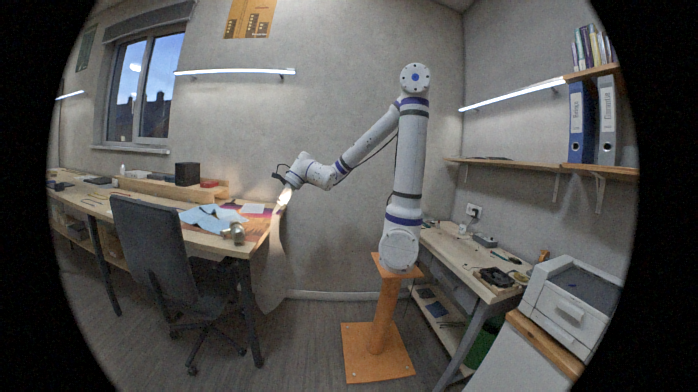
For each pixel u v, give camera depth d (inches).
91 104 34.41
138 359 17.76
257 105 45.74
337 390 26.95
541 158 26.45
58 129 29.73
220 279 32.56
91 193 23.88
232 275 29.43
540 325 13.21
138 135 45.29
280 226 50.80
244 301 25.97
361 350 37.25
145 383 14.54
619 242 9.68
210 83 42.92
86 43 28.28
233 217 33.82
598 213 13.95
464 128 52.76
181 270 18.78
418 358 34.74
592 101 13.60
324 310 50.74
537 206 26.87
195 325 30.10
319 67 46.35
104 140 41.92
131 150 39.91
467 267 27.02
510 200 34.28
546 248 23.37
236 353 30.47
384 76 48.67
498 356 16.70
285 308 48.84
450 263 29.06
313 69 46.24
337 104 48.31
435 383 27.42
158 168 43.60
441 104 51.71
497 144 39.18
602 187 13.56
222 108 44.49
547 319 12.57
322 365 32.58
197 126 44.07
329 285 55.10
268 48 43.81
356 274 55.63
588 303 8.35
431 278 59.79
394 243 24.47
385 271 32.01
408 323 47.00
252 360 30.07
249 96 45.10
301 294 53.88
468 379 26.54
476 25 42.39
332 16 44.49
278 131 47.41
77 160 35.53
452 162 54.64
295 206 50.58
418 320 48.04
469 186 49.51
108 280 22.49
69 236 27.55
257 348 27.74
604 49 8.36
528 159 29.78
